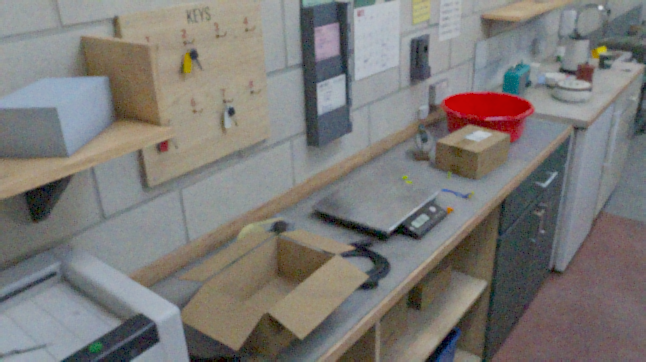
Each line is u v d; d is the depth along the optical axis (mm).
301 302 1151
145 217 1381
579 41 3190
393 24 2073
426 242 1582
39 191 1055
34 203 1096
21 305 1021
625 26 5696
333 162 1986
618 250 3123
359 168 2088
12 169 879
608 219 3456
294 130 1769
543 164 2209
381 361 1717
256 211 1688
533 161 2096
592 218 3242
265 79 1577
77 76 1152
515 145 2247
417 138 2364
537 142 2271
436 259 1533
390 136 2234
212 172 1532
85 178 1224
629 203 3643
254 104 1566
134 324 894
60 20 1097
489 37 2839
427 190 1795
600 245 3180
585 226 3093
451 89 2629
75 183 1207
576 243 2989
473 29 2671
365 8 1906
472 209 1756
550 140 2287
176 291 1402
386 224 1598
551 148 2252
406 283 1410
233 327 1106
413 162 2124
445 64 2516
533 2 3050
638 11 6121
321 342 1211
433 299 1991
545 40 3585
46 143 913
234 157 1582
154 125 1060
